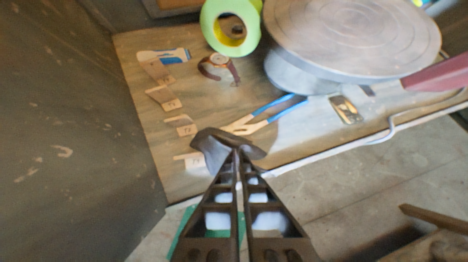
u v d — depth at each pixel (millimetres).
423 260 787
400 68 172
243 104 282
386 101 301
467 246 743
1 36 109
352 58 173
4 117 89
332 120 280
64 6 206
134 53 310
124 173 162
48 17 166
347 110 285
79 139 130
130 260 876
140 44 319
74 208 101
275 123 272
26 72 114
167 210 201
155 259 884
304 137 266
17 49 116
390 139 1227
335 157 1152
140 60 279
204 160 223
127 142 195
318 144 263
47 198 90
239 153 122
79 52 189
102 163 141
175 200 221
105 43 277
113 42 317
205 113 272
